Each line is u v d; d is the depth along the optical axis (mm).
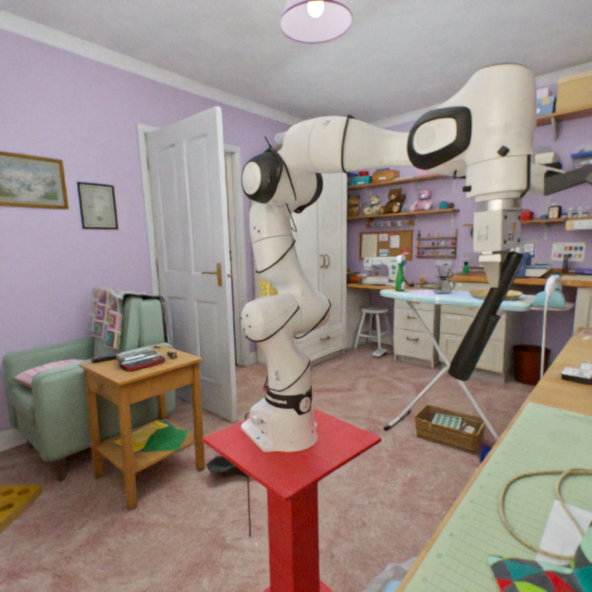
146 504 1807
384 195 4211
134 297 2278
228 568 1447
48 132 2369
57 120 2399
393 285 3782
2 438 2323
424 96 3494
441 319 3371
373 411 2694
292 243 949
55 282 2456
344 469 2028
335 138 747
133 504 1773
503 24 2390
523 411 1003
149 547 1558
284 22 1673
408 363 3713
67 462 2179
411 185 3998
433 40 2535
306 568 1033
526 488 702
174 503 1806
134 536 1618
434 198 3860
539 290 3377
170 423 2205
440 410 2453
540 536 593
